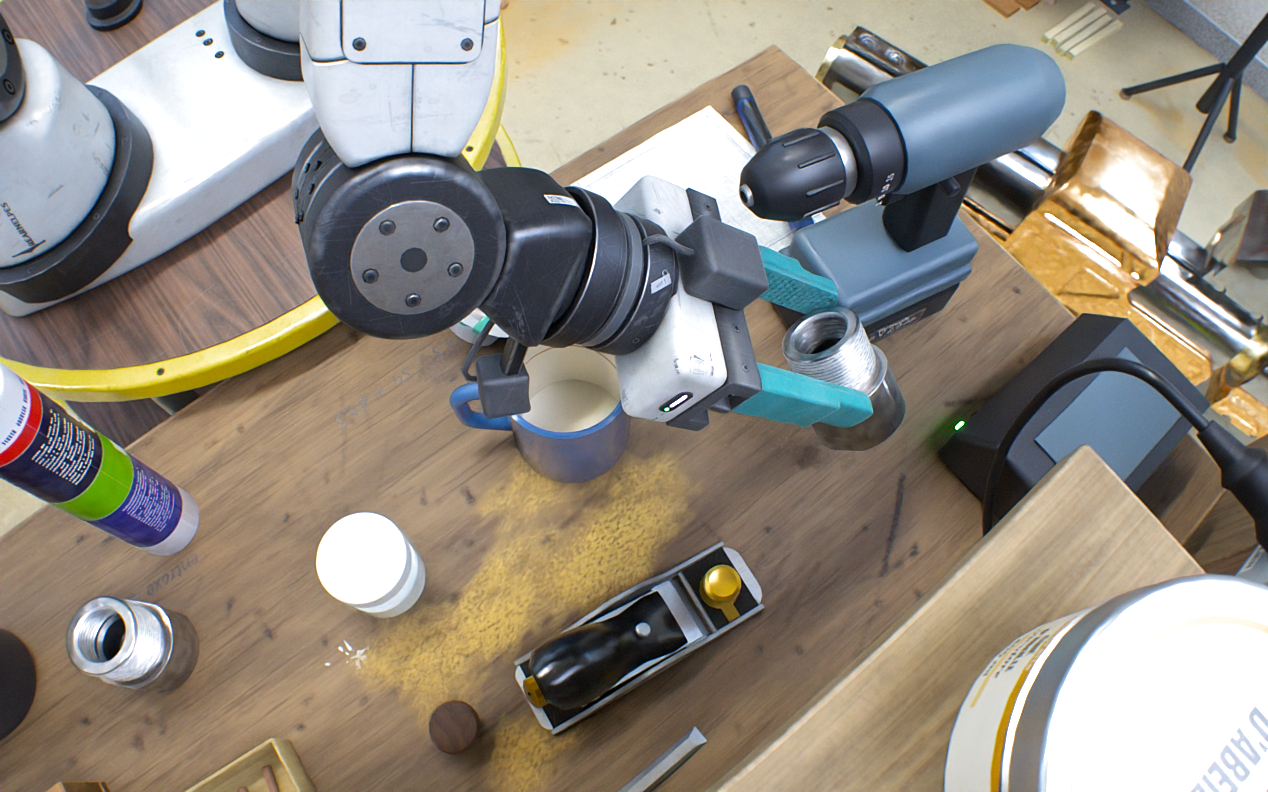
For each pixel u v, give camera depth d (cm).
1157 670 17.6
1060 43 194.9
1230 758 16.8
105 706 49.8
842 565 55.0
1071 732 17.1
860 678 23.5
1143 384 53.2
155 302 57.7
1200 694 17.4
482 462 57.5
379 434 58.1
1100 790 16.5
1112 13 202.6
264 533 55.0
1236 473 34.2
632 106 182.0
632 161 68.1
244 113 58.9
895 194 48.1
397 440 58.0
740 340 38.1
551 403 58.6
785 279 45.9
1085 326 57.3
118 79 60.5
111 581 53.2
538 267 32.1
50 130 47.6
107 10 68.0
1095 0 204.4
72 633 44.7
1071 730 17.1
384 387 59.6
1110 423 52.0
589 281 33.3
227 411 58.5
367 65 25.2
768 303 63.1
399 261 28.9
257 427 58.1
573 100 182.4
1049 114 43.5
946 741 22.8
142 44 68.5
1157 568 24.9
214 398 58.9
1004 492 53.3
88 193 51.8
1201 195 177.9
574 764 49.6
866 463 58.0
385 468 57.1
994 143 43.0
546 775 49.3
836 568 55.0
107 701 49.9
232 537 54.8
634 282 35.0
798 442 58.6
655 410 37.6
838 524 56.2
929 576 54.8
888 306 56.2
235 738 49.4
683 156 68.2
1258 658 17.7
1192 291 126.0
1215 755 16.8
